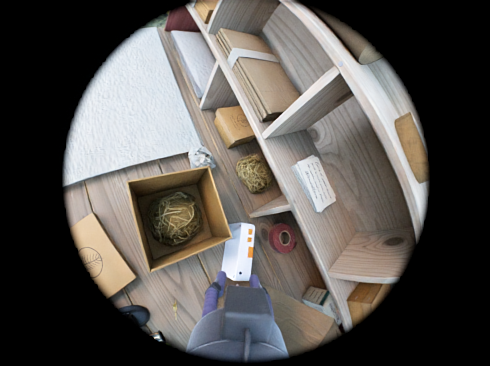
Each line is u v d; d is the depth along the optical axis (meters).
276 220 0.465
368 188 0.302
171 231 0.301
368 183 0.300
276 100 0.293
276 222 0.463
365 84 0.159
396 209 0.268
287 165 0.303
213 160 0.392
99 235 0.249
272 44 0.360
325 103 0.248
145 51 0.407
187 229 0.323
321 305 0.365
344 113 0.295
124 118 0.331
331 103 0.261
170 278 0.301
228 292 0.111
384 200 0.283
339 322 0.371
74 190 0.260
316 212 0.297
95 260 0.232
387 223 0.288
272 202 0.431
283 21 0.314
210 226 0.358
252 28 0.350
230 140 0.424
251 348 0.082
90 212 0.267
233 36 0.302
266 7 0.300
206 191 0.330
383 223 0.295
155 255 0.299
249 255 0.313
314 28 0.159
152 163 0.352
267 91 0.291
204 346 0.085
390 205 0.276
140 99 0.361
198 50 0.491
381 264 0.215
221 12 0.279
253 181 0.431
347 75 0.155
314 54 0.297
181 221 0.318
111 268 0.242
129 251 0.282
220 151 0.447
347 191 0.340
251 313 0.091
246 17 0.313
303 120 0.289
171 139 0.372
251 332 0.087
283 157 0.304
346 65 0.152
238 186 0.440
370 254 0.252
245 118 0.450
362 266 0.236
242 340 0.086
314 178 0.309
